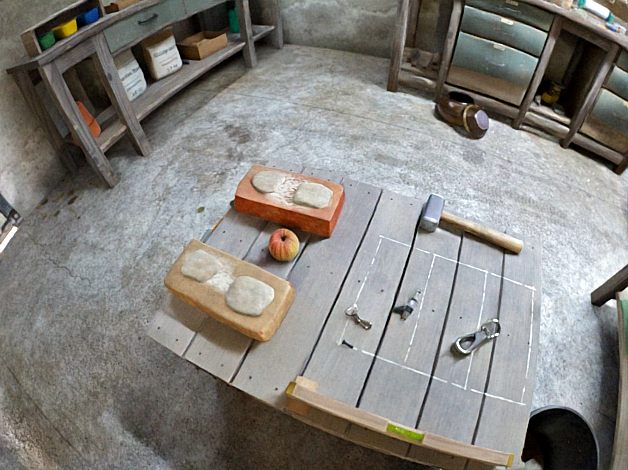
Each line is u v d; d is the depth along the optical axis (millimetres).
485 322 553
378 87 1989
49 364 886
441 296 605
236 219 722
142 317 1032
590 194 1428
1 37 759
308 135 1641
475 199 1371
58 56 844
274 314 520
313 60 2276
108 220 1308
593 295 1036
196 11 1446
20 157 1186
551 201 1380
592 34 1043
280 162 840
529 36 1247
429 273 636
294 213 657
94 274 1133
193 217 1308
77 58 938
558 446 647
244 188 696
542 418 665
